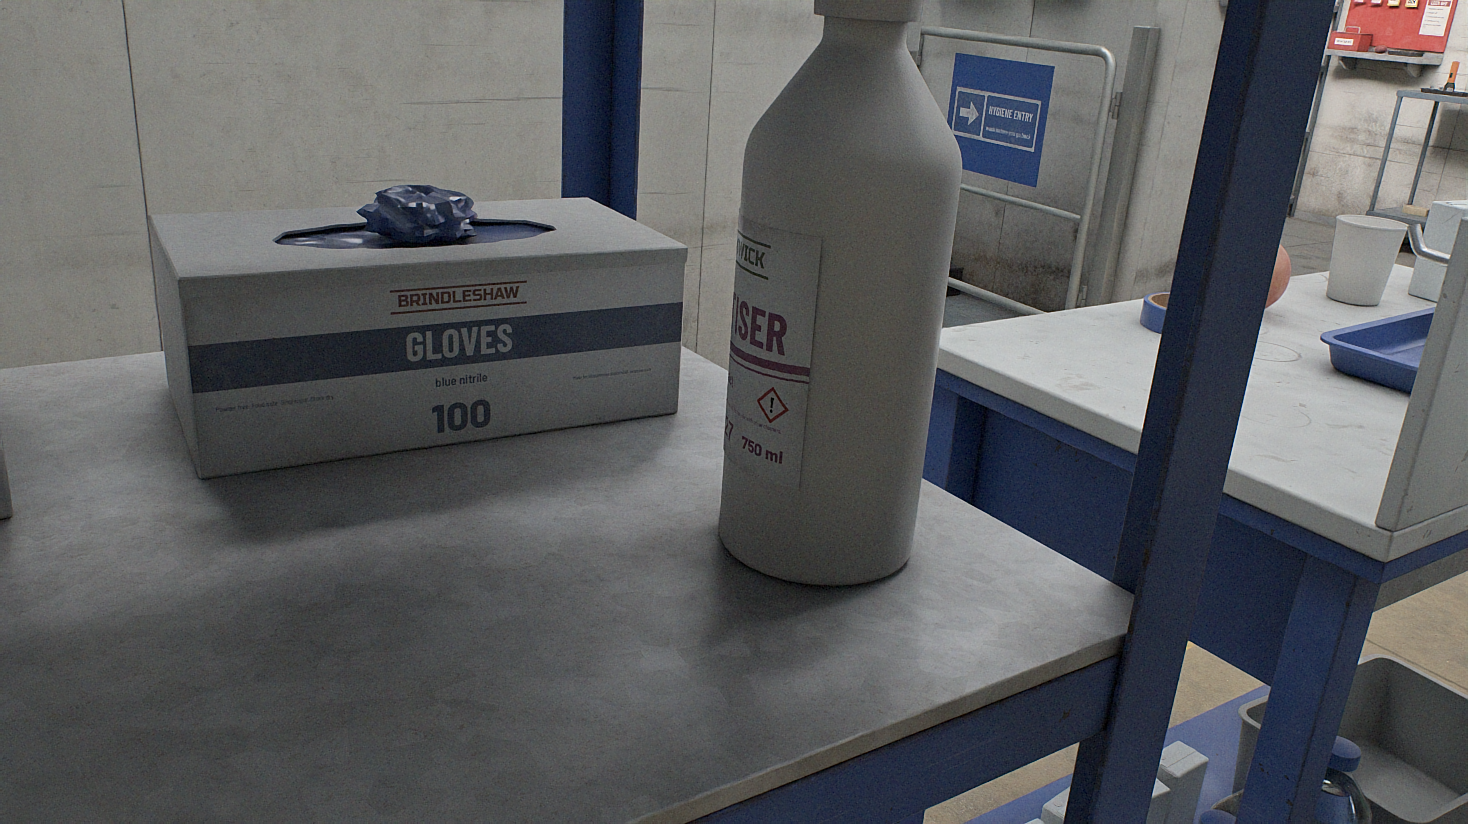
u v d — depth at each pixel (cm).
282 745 32.5
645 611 40.4
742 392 41.8
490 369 52.5
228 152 207.9
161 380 58.1
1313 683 82.1
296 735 33.0
